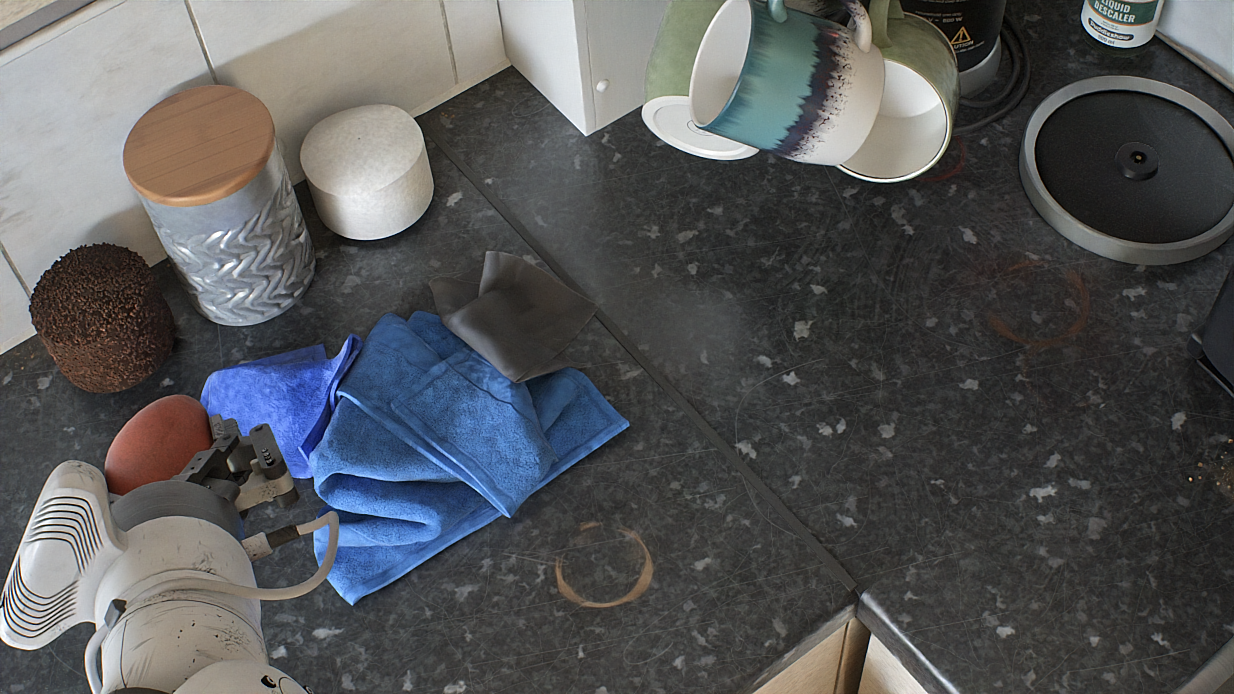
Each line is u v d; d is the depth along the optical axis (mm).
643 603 1009
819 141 968
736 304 1156
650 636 994
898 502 1045
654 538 1039
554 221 1216
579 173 1246
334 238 1218
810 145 972
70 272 1104
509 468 1039
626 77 1251
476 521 1045
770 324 1143
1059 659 966
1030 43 1314
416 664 990
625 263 1186
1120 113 1236
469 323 1110
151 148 1068
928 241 1184
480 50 1298
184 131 1076
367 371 1085
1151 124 1227
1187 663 958
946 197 1210
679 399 1106
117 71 1065
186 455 794
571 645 993
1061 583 1000
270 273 1133
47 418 1125
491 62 1318
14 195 1077
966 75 1241
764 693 1093
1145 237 1155
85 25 1020
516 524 1051
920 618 991
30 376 1151
